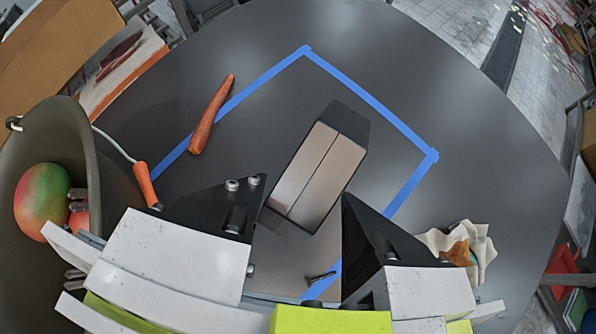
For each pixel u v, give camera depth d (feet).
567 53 5.484
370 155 1.276
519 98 4.276
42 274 0.597
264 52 1.550
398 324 0.176
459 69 1.522
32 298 0.458
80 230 0.200
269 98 1.411
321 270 1.072
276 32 1.626
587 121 3.068
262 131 1.333
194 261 0.188
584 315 1.647
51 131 0.627
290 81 1.454
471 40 4.927
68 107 0.523
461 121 1.355
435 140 1.306
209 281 0.178
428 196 1.188
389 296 0.204
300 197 0.353
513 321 0.851
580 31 7.016
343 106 0.463
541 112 4.155
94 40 1.260
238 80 1.466
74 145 0.746
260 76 1.472
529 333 2.315
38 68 0.950
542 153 1.265
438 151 1.280
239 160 1.274
